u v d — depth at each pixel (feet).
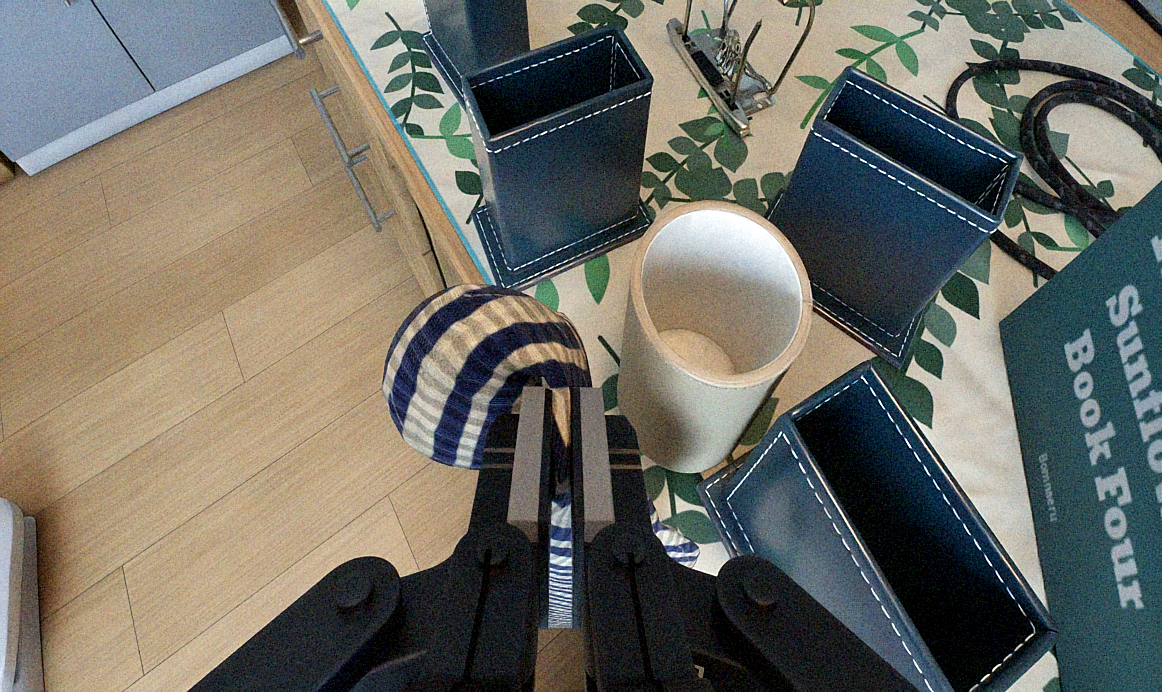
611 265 1.158
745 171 1.281
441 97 1.377
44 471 3.398
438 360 0.376
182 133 4.701
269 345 3.812
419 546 3.244
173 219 4.288
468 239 1.184
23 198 4.370
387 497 3.366
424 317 0.390
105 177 4.472
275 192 4.421
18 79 3.956
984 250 1.191
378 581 0.227
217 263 4.110
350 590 0.217
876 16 1.550
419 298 3.996
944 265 0.884
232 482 3.390
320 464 3.449
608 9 1.544
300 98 4.906
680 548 0.647
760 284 0.856
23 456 3.437
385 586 0.226
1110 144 1.342
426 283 3.056
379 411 3.611
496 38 1.203
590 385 0.446
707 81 1.370
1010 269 1.169
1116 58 1.492
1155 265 0.773
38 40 3.898
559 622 1.160
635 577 0.235
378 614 0.215
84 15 3.997
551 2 1.555
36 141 4.293
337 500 3.353
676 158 1.295
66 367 3.716
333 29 1.497
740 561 0.245
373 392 3.669
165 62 4.531
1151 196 0.794
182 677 2.924
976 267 1.170
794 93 1.402
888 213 0.892
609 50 1.002
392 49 1.458
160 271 4.072
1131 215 0.827
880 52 1.480
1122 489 0.774
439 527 3.294
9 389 3.637
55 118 4.284
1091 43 1.517
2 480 3.365
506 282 1.118
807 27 1.248
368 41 1.471
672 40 1.467
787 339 0.762
